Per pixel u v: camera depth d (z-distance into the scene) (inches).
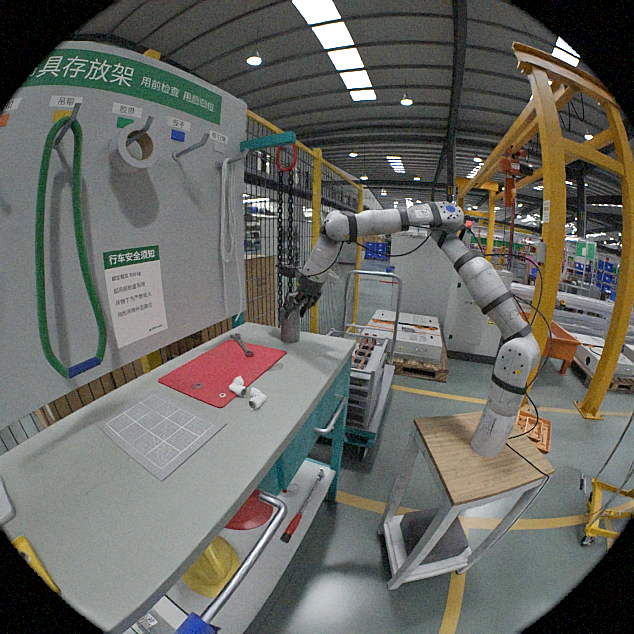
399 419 71.03
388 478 50.97
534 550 25.03
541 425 57.24
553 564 19.34
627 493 18.54
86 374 18.45
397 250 148.18
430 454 23.94
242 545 27.92
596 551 13.85
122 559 7.19
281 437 17.98
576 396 69.34
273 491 19.68
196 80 21.94
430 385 87.98
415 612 21.57
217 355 30.05
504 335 22.43
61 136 10.68
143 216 22.12
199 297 31.82
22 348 12.38
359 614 22.84
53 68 6.26
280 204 36.85
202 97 23.86
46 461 11.00
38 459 10.77
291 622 21.64
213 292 34.13
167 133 21.60
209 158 28.31
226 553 24.27
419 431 27.57
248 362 28.72
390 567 30.87
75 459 12.35
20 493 7.19
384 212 25.59
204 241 30.97
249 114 37.05
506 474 19.20
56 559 4.81
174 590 18.76
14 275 11.19
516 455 21.25
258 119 39.57
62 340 16.05
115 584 5.59
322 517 42.05
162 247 25.22
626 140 24.96
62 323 15.96
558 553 21.09
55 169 12.24
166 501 11.56
